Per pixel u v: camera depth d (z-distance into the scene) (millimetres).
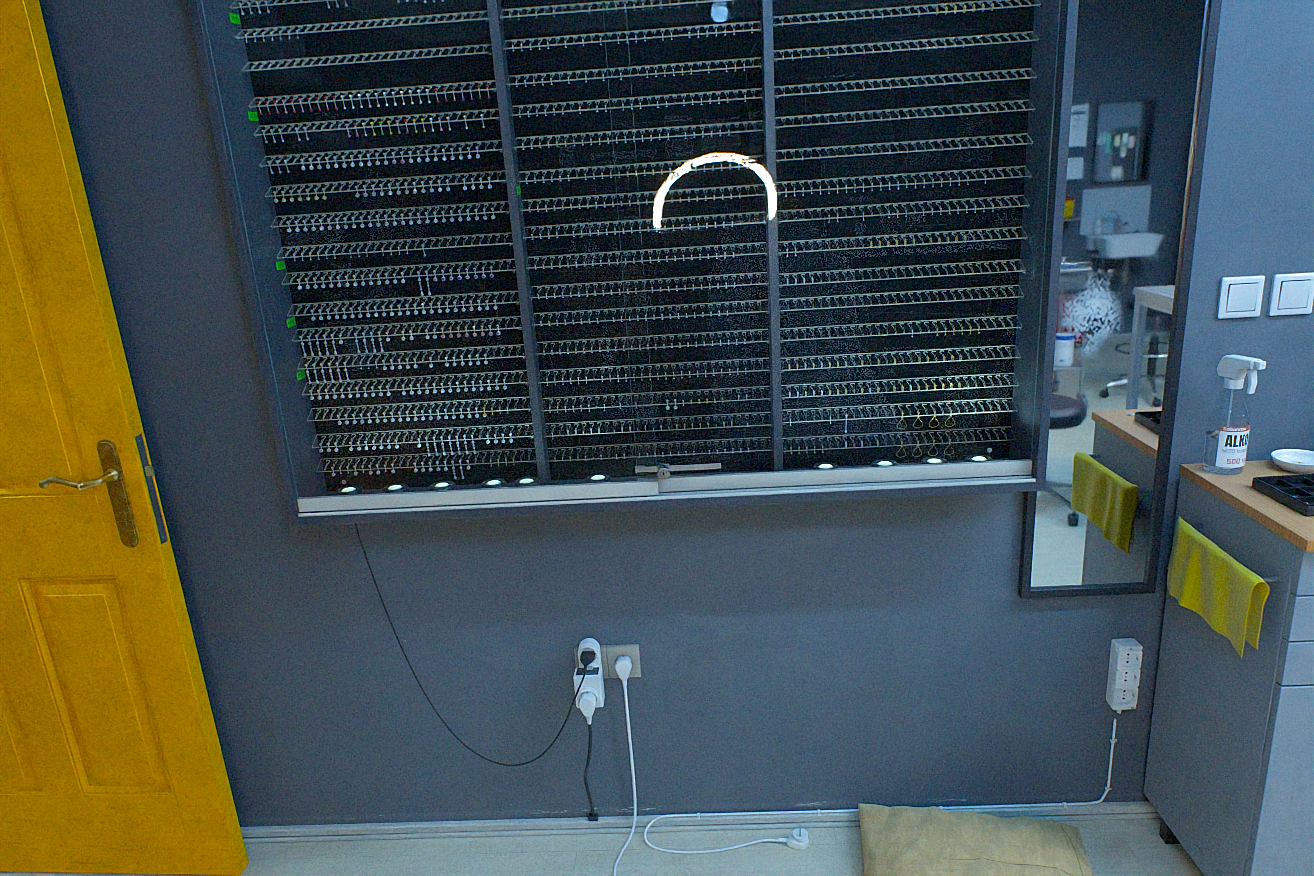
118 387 1757
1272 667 1573
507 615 2025
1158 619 1970
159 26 1681
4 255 1698
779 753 2108
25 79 1593
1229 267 1741
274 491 1955
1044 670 2017
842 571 1963
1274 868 1667
